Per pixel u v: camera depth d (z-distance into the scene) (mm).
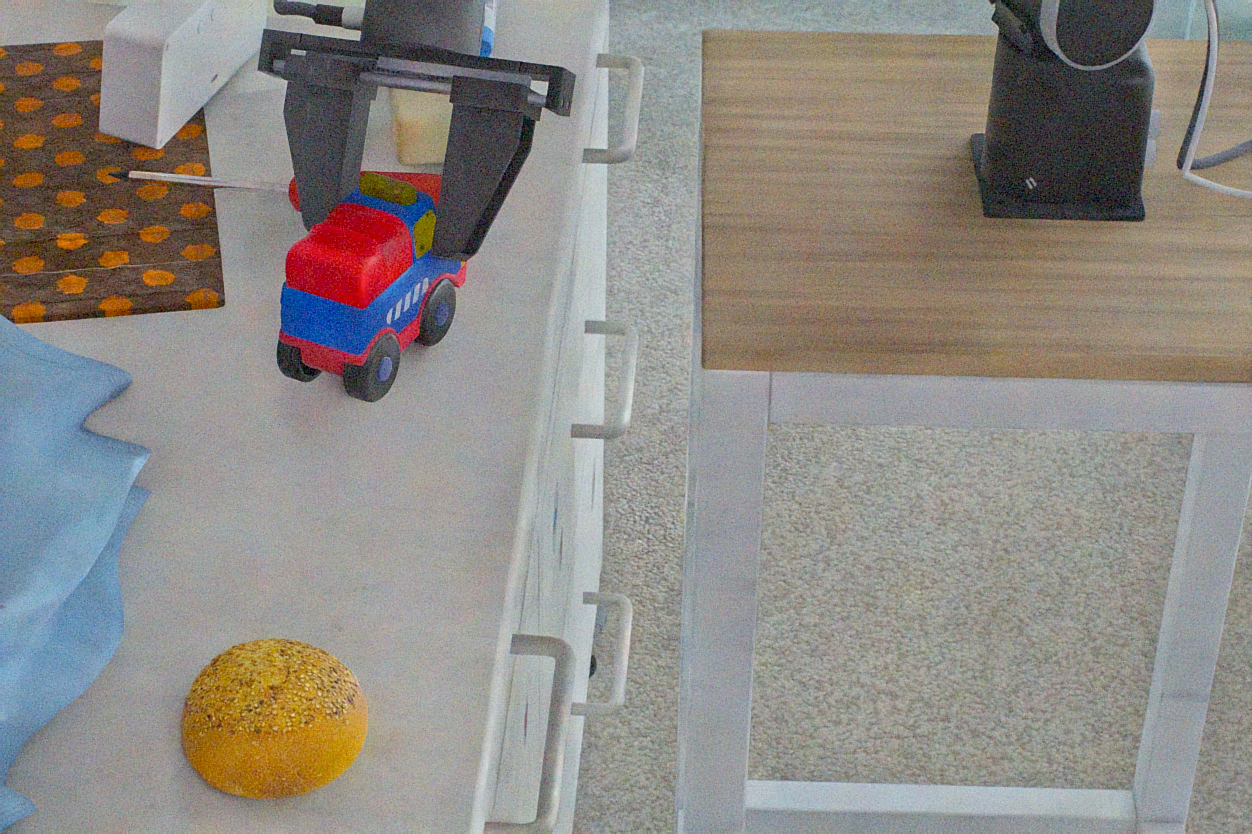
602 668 2309
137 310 1268
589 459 1995
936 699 2283
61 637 1050
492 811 1270
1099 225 1440
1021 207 1447
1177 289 1387
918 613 2380
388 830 983
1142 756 1961
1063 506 2516
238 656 1011
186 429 1192
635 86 1688
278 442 1185
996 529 2485
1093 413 1358
